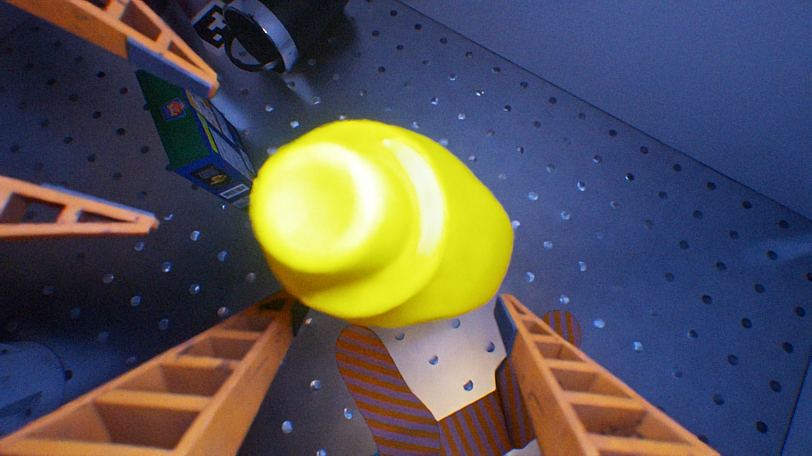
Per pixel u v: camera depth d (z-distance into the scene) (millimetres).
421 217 56
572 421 62
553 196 410
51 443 50
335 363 353
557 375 78
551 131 436
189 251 387
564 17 372
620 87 402
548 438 69
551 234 396
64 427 56
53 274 378
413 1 480
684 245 399
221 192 338
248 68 398
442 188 56
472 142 430
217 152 303
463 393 346
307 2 397
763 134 352
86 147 424
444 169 75
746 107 340
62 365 352
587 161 423
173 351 71
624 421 68
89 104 442
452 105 446
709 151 404
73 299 371
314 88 452
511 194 410
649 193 411
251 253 387
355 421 338
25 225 63
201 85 91
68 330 361
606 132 436
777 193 398
